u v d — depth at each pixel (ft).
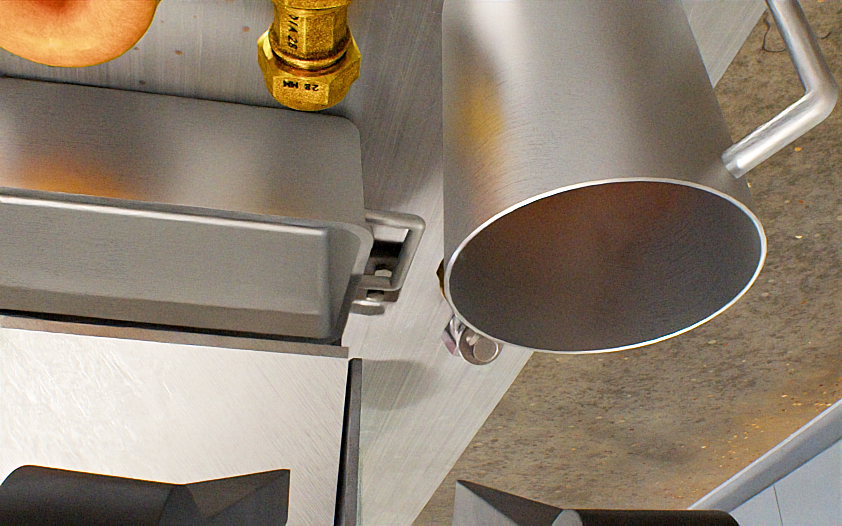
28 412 1.450
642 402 8.875
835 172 5.844
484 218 1.087
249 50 1.552
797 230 6.412
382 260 2.073
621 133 1.058
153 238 1.887
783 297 7.222
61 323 1.475
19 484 0.314
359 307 2.298
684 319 1.329
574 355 7.963
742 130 5.477
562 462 10.210
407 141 1.768
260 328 1.838
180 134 1.571
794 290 7.133
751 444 9.997
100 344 1.477
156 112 1.590
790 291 7.144
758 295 7.181
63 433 1.460
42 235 1.830
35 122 1.515
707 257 1.324
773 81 5.113
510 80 1.169
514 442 9.643
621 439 9.685
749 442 9.941
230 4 1.463
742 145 1.076
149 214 1.909
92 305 1.778
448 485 10.742
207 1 1.456
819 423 9.351
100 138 1.526
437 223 2.001
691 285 1.338
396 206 1.945
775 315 7.472
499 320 1.351
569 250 1.468
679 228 1.391
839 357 8.204
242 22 1.497
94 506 0.309
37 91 1.558
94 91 1.587
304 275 1.925
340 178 1.593
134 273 1.835
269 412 1.530
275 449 1.530
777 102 5.265
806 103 1.025
